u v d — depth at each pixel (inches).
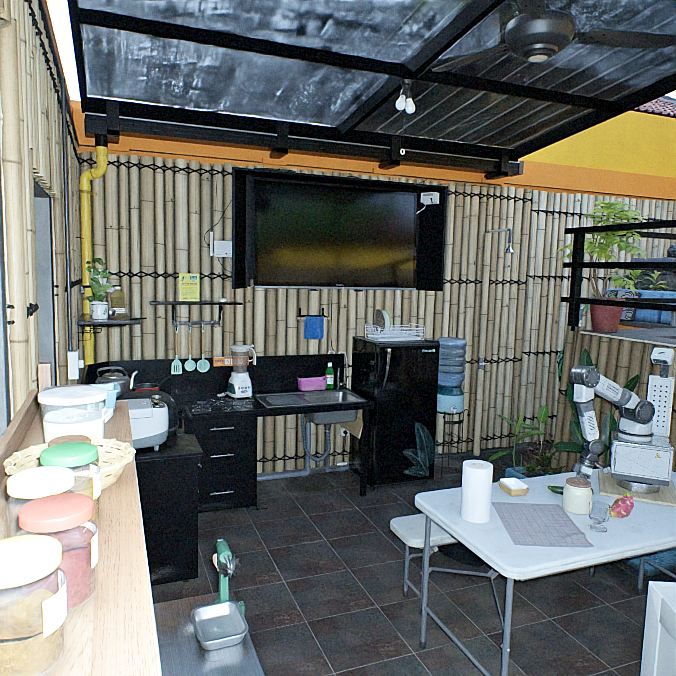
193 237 176.03
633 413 108.02
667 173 247.16
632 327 220.28
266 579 129.78
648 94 152.46
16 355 55.03
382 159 187.06
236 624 61.70
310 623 114.07
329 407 170.35
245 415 161.13
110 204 166.31
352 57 132.86
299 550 143.55
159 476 121.73
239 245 174.28
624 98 159.56
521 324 225.53
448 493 106.75
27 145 60.50
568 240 229.50
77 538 21.83
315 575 132.02
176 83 149.69
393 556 141.76
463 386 219.41
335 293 195.23
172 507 123.51
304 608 119.06
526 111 172.85
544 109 171.53
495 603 122.67
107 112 153.37
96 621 20.54
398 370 179.09
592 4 116.37
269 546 145.21
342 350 198.62
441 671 101.31
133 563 24.60
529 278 224.80
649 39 97.39
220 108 166.90
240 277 176.45
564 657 105.88
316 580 129.91
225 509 163.36
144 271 171.66
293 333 191.33
